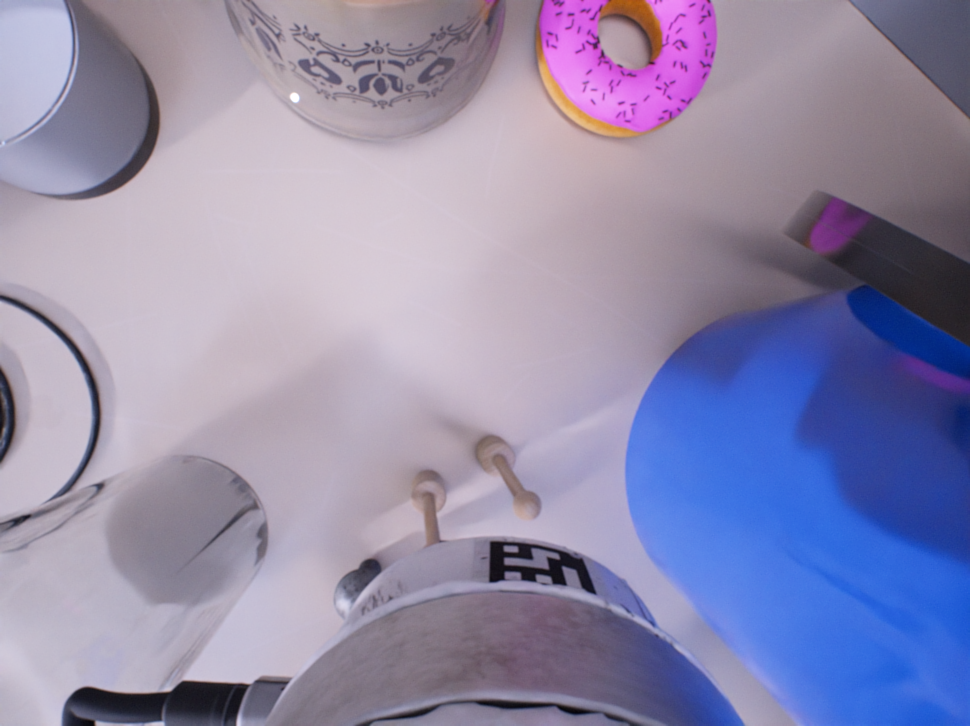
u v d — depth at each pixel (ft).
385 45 0.618
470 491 1.013
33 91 0.840
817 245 0.492
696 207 1.045
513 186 0.990
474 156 0.976
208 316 0.927
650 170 1.026
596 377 1.036
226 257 0.925
